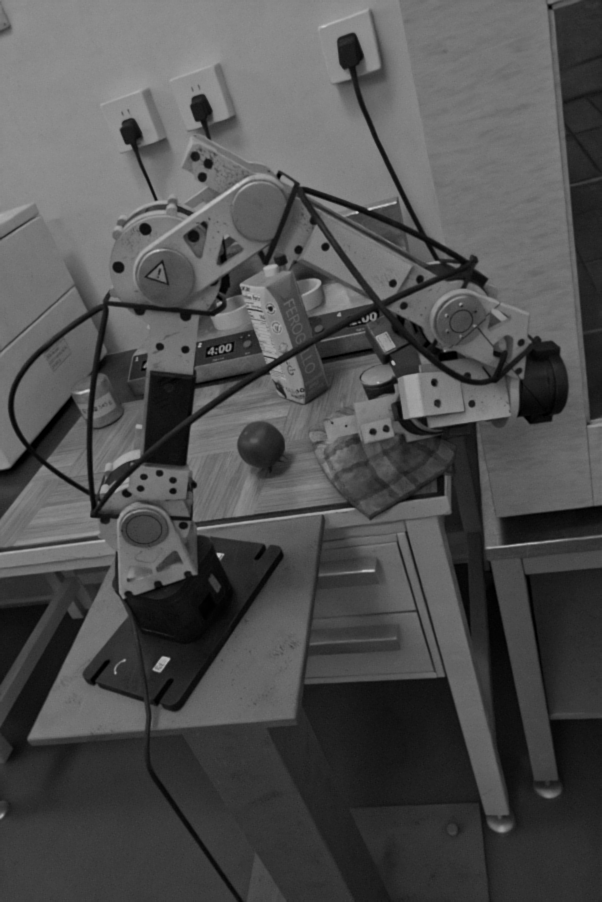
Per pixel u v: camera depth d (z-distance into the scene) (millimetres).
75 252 1450
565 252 687
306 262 525
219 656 666
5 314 1187
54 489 1065
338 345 1137
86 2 1181
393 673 1001
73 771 1564
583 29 983
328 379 1091
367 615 941
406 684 1486
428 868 1159
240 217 496
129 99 1218
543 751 1130
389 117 1200
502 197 668
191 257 508
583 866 1104
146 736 601
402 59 1147
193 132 1271
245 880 1248
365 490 800
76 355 1366
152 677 656
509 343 593
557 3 578
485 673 1239
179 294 518
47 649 1940
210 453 1010
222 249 521
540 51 596
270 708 598
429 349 580
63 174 1359
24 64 1255
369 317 1128
